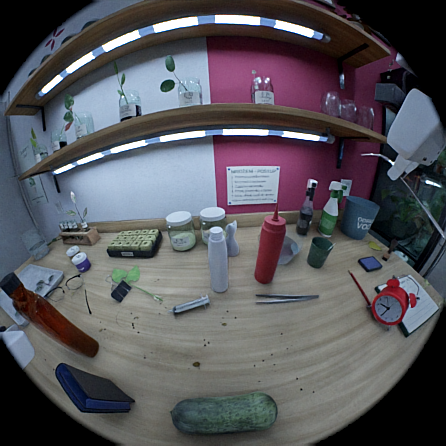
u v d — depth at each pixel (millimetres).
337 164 450
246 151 458
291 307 243
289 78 325
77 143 270
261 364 153
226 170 490
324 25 122
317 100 351
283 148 447
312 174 486
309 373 119
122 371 131
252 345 186
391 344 85
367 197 519
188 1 112
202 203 547
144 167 479
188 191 525
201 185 515
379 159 409
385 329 117
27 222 527
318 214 544
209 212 456
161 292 304
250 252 428
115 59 266
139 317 238
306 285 285
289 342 178
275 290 291
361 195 516
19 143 327
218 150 458
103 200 534
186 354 177
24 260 463
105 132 268
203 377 141
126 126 267
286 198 535
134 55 275
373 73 224
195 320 241
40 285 242
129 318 232
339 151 423
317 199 534
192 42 271
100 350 153
